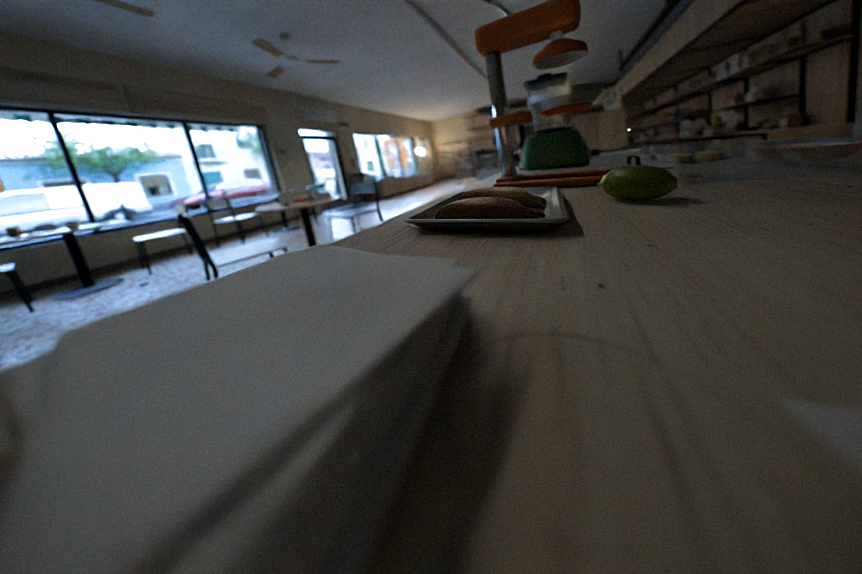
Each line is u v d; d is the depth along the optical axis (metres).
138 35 2.821
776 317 0.101
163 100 3.452
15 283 1.966
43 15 2.366
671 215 0.245
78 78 2.847
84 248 2.820
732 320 0.102
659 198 0.318
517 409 0.077
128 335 0.092
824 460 0.057
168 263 2.957
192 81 3.818
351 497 0.053
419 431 0.073
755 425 0.066
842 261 0.134
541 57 0.518
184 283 2.242
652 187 0.293
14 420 0.065
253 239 3.707
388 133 8.152
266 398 0.057
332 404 0.054
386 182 6.918
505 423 0.073
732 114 3.902
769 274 0.131
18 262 2.474
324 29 3.130
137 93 3.242
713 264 0.147
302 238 3.407
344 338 0.074
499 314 0.124
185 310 0.105
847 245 0.150
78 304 2.052
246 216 3.532
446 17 3.184
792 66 2.856
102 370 0.074
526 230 0.246
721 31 2.846
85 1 2.261
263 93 4.741
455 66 4.876
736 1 2.305
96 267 2.878
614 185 0.317
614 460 0.062
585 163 0.887
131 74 3.268
